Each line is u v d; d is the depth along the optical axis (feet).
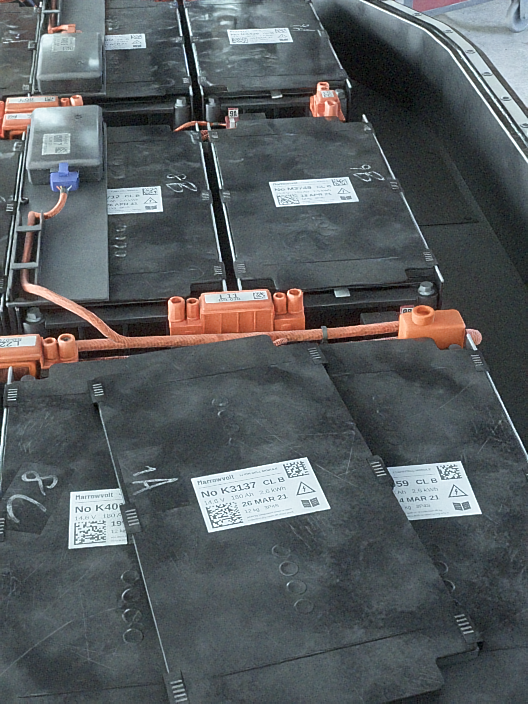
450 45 4.475
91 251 3.126
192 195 3.433
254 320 2.908
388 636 1.994
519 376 3.286
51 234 3.205
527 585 2.130
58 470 2.398
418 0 11.522
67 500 2.322
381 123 4.756
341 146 3.720
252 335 2.897
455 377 2.671
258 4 4.904
